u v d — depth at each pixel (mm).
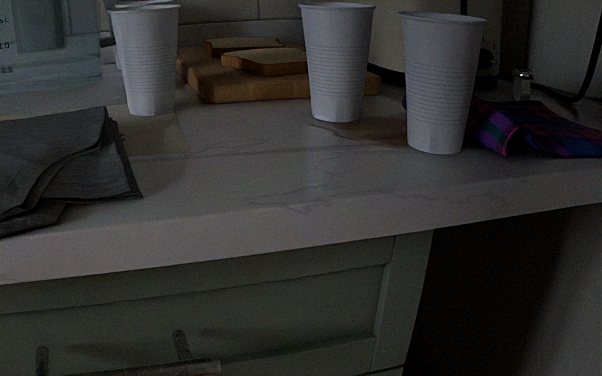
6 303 369
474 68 325
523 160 333
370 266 376
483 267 677
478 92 524
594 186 310
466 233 715
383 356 402
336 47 418
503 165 329
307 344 402
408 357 879
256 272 365
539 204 315
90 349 396
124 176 355
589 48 467
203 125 479
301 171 357
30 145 418
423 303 851
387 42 563
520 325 596
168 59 502
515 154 345
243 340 398
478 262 689
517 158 338
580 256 488
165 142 444
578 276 493
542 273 551
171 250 320
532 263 569
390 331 392
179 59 706
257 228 316
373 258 364
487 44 509
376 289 384
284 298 384
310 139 416
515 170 318
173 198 339
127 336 392
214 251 321
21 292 366
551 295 537
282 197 322
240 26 827
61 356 398
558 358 526
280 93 536
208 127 472
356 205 311
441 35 318
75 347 395
